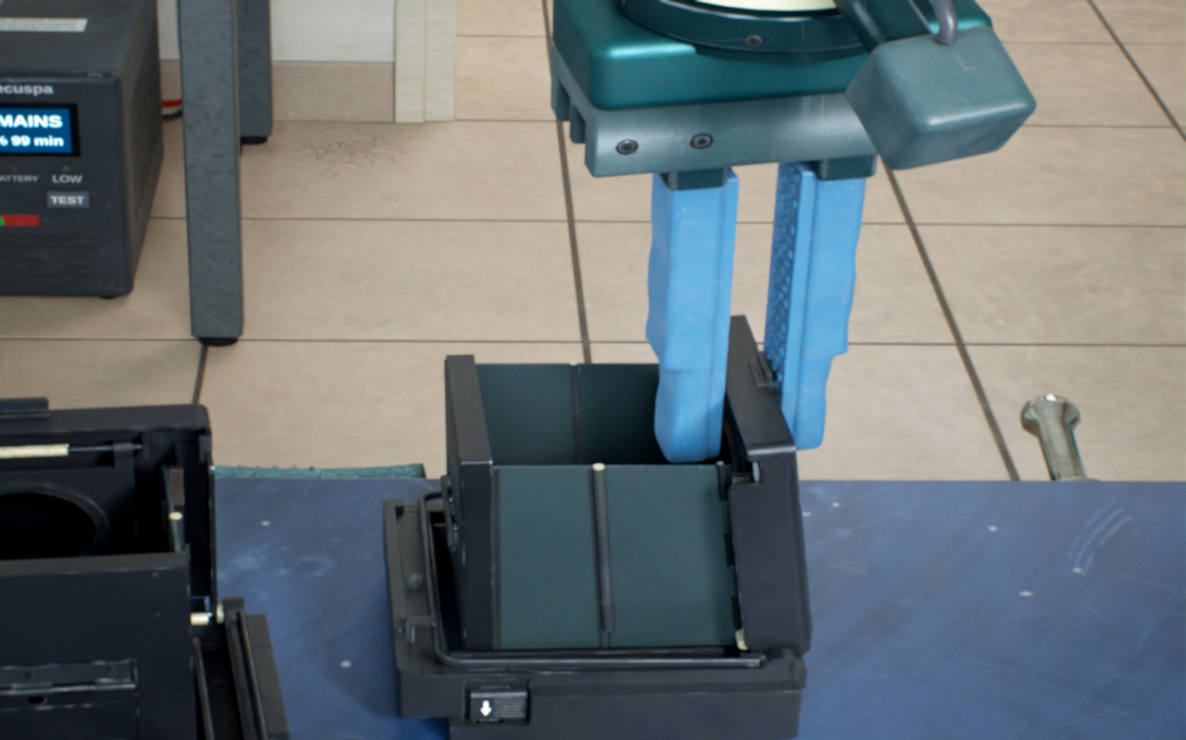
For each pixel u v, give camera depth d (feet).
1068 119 10.261
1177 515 2.701
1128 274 8.957
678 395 2.292
